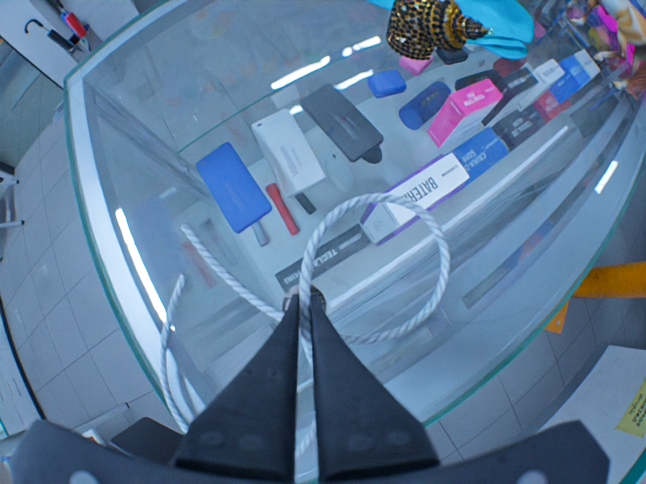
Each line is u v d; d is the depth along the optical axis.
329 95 0.449
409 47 0.169
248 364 0.079
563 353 1.052
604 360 0.889
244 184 0.432
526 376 1.052
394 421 0.054
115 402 1.090
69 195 1.254
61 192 1.261
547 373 1.044
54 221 1.238
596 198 0.172
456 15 0.121
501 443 1.003
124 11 1.187
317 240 0.147
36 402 1.060
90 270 1.189
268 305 0.156
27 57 0.753
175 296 0.159
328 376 0.075
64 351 1.130
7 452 0.539
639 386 0.510
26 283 1.194
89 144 0.192
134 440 0.846
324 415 0.060
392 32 0.167
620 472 0.250
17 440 0.737
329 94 0.449
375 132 0.437
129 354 1.127
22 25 0.538
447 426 1.041
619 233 1.119
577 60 0.387
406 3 0.139
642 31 0.073
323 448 0.050
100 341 1.137
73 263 1.197
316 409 0.069
